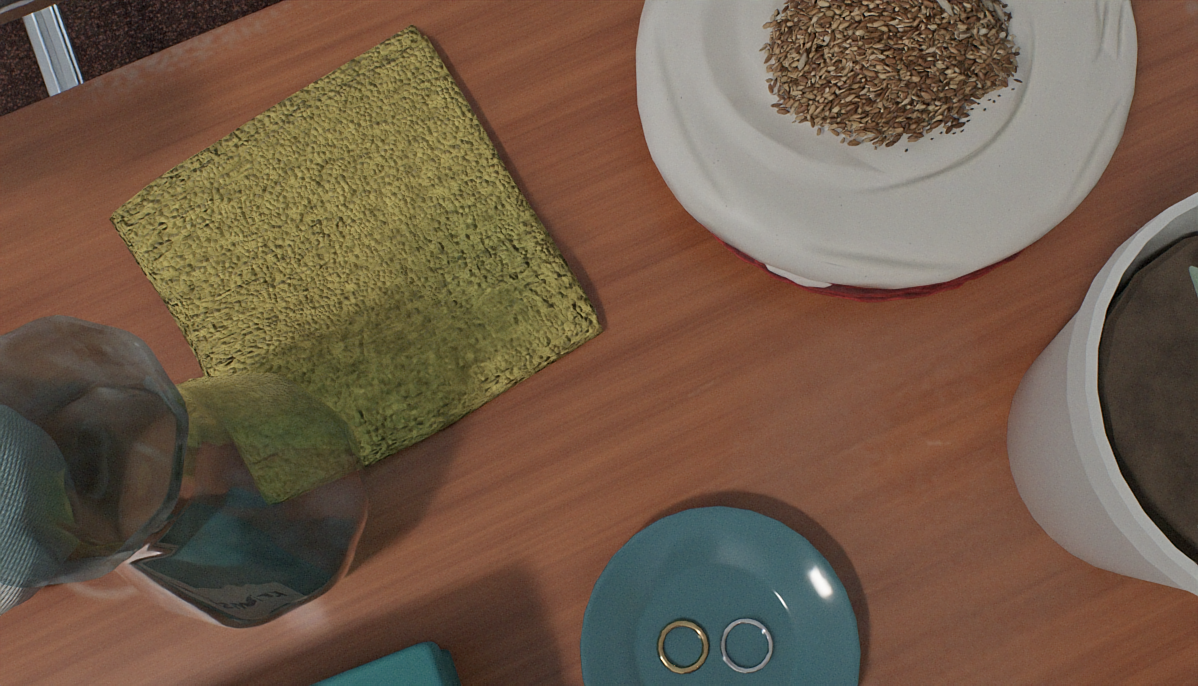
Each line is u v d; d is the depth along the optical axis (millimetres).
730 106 447
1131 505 340
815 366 472
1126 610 452
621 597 441
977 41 419
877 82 434
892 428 467
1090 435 347
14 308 475
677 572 450
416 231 477
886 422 467
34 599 451
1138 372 363
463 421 466
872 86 434
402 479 462
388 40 495
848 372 471
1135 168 490
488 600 452
